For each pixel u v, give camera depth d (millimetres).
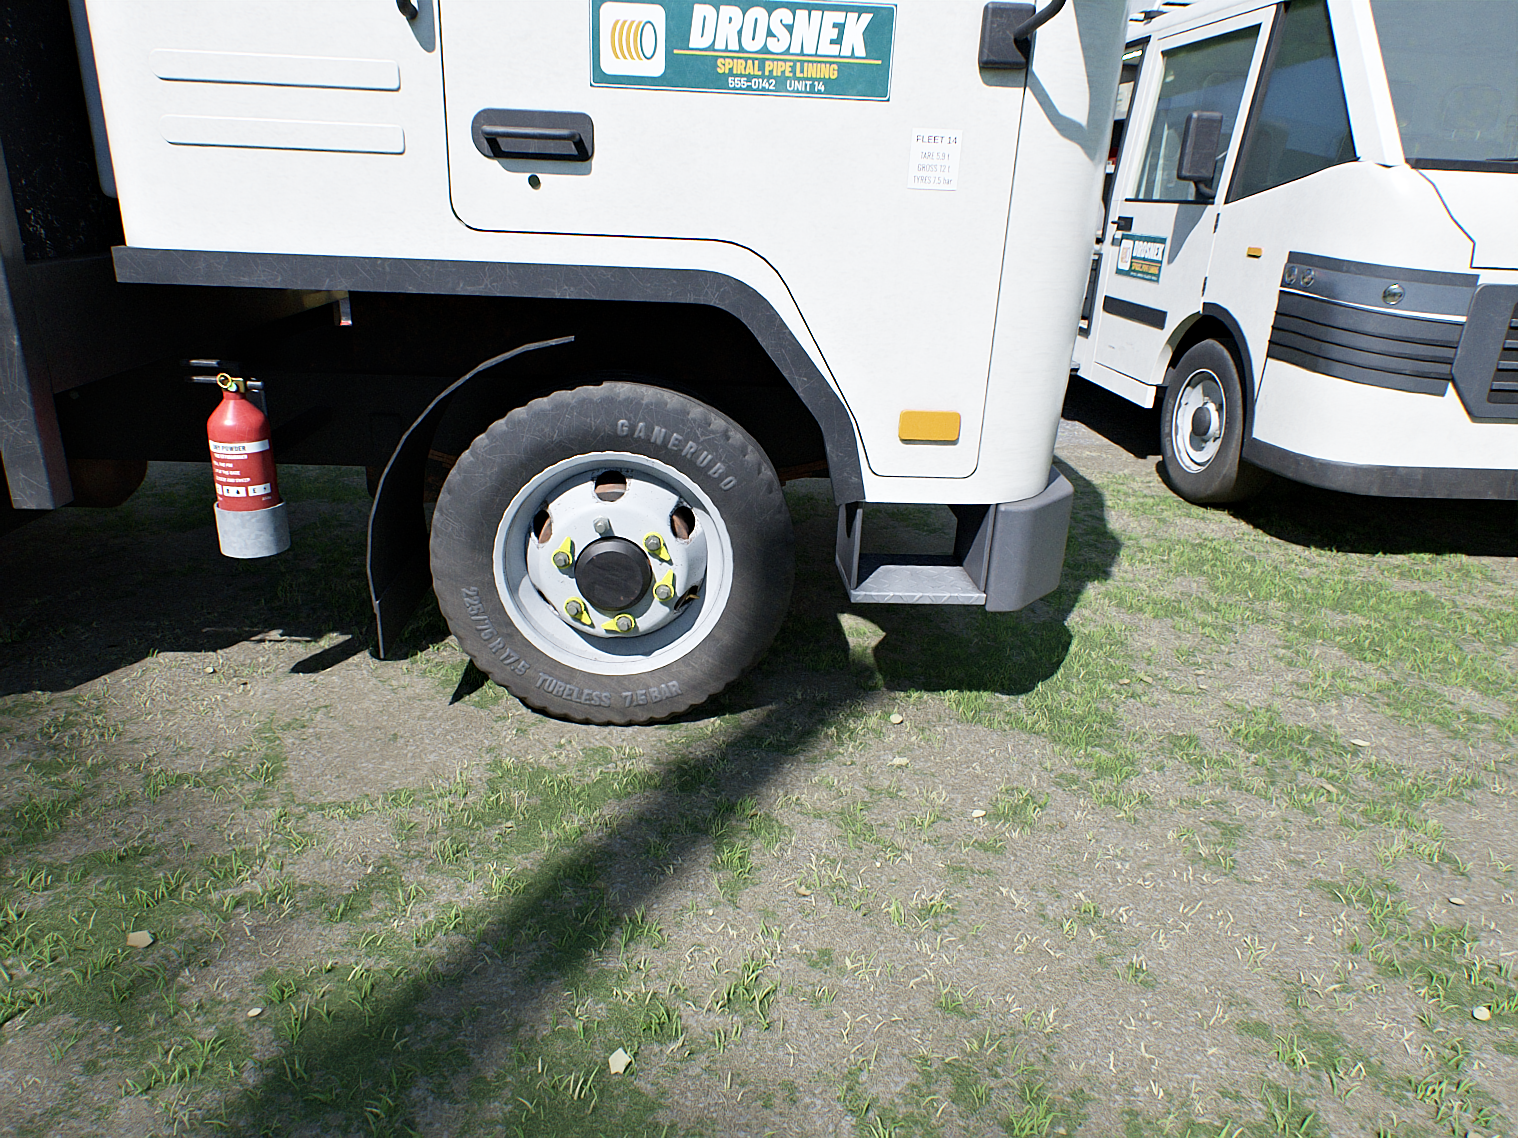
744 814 1993
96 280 1952
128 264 1791
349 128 1735
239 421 2030
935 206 1836
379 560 2119
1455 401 3255
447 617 2174
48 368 1812
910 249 1860
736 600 2187
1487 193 3074
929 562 2281
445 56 1708
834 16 1717
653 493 2130
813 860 1853
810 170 1803
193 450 2590
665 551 2100
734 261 1851
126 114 1719
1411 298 3133
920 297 1892
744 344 2706
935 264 1872
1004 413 1986
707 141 1777
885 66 1748
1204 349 4087
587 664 2234
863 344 1917
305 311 3243
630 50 1719
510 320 2652
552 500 2147
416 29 1692
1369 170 3138
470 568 2118
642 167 1786
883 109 1773
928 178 1817
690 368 2721
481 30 1697
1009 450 2021
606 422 2022
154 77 1697
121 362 2044
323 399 2561
